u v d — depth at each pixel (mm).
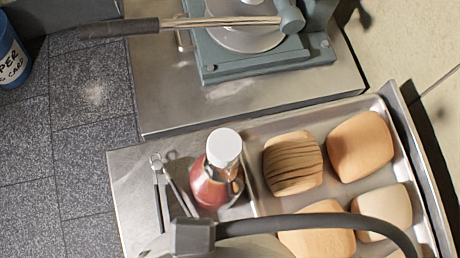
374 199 462
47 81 1425
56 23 1463
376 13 644
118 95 1438
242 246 88
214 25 471
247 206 496
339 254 421
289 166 466
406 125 524
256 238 126
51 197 1253
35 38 1497
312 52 714
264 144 530
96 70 1469
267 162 486
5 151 1289
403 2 554
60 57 1474
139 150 508
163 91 665
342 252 422
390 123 538
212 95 673
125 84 1460
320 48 720
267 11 614
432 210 489
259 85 692
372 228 89
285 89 695
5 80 1300
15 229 1183
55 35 1513
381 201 458
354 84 719
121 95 1440
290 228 85
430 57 524
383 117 550
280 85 697
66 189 1273
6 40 1151
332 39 755
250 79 695
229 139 277
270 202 499
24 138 1321
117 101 1428
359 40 734
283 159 471
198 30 681
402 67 607
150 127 637
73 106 1398
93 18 1528
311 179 467
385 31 632
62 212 1239
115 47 1520
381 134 488
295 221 85
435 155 562
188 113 655
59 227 1216
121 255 1212
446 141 527
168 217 478
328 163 530
